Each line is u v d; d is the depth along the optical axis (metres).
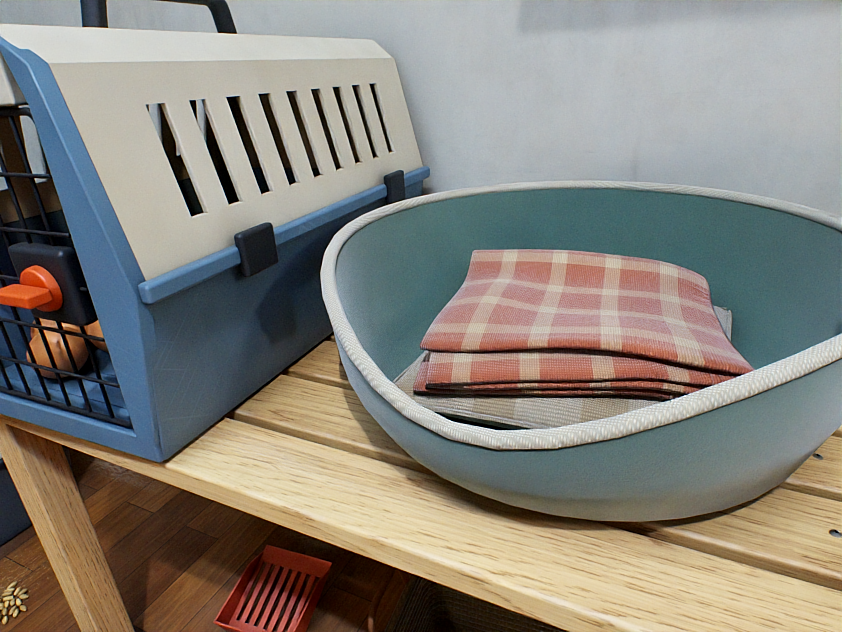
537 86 0.588
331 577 0.774
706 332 0.381
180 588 0.770
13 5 0.878
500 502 0.337
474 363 0.368
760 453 0.264
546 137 0.604
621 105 0.560
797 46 0.483
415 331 0.523
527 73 0.587
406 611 0.616
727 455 0.259
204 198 0.371
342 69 0.529
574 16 0.548
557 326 0.381
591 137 0.584
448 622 0.696
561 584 0.282
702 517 0.318
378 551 0.319
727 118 0.526
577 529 0.315
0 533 0.847
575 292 0.447
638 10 0.523
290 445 0.399
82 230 0.314
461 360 0.374
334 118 0.510
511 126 0.616
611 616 0.265
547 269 0.482
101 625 0.635
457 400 0.376
